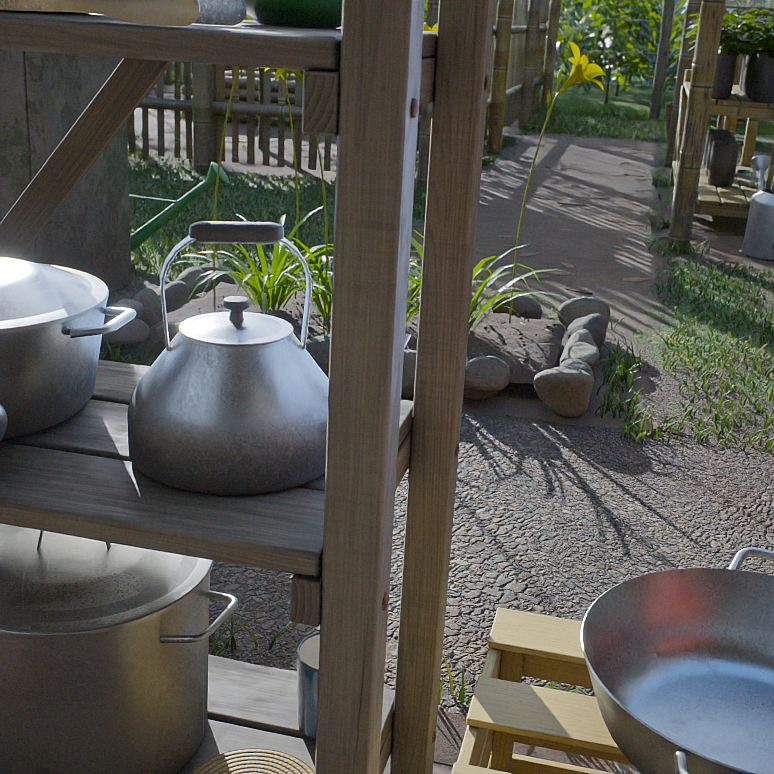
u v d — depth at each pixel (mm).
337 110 690
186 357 894
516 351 2638
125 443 980
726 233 4674
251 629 1547
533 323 2880
